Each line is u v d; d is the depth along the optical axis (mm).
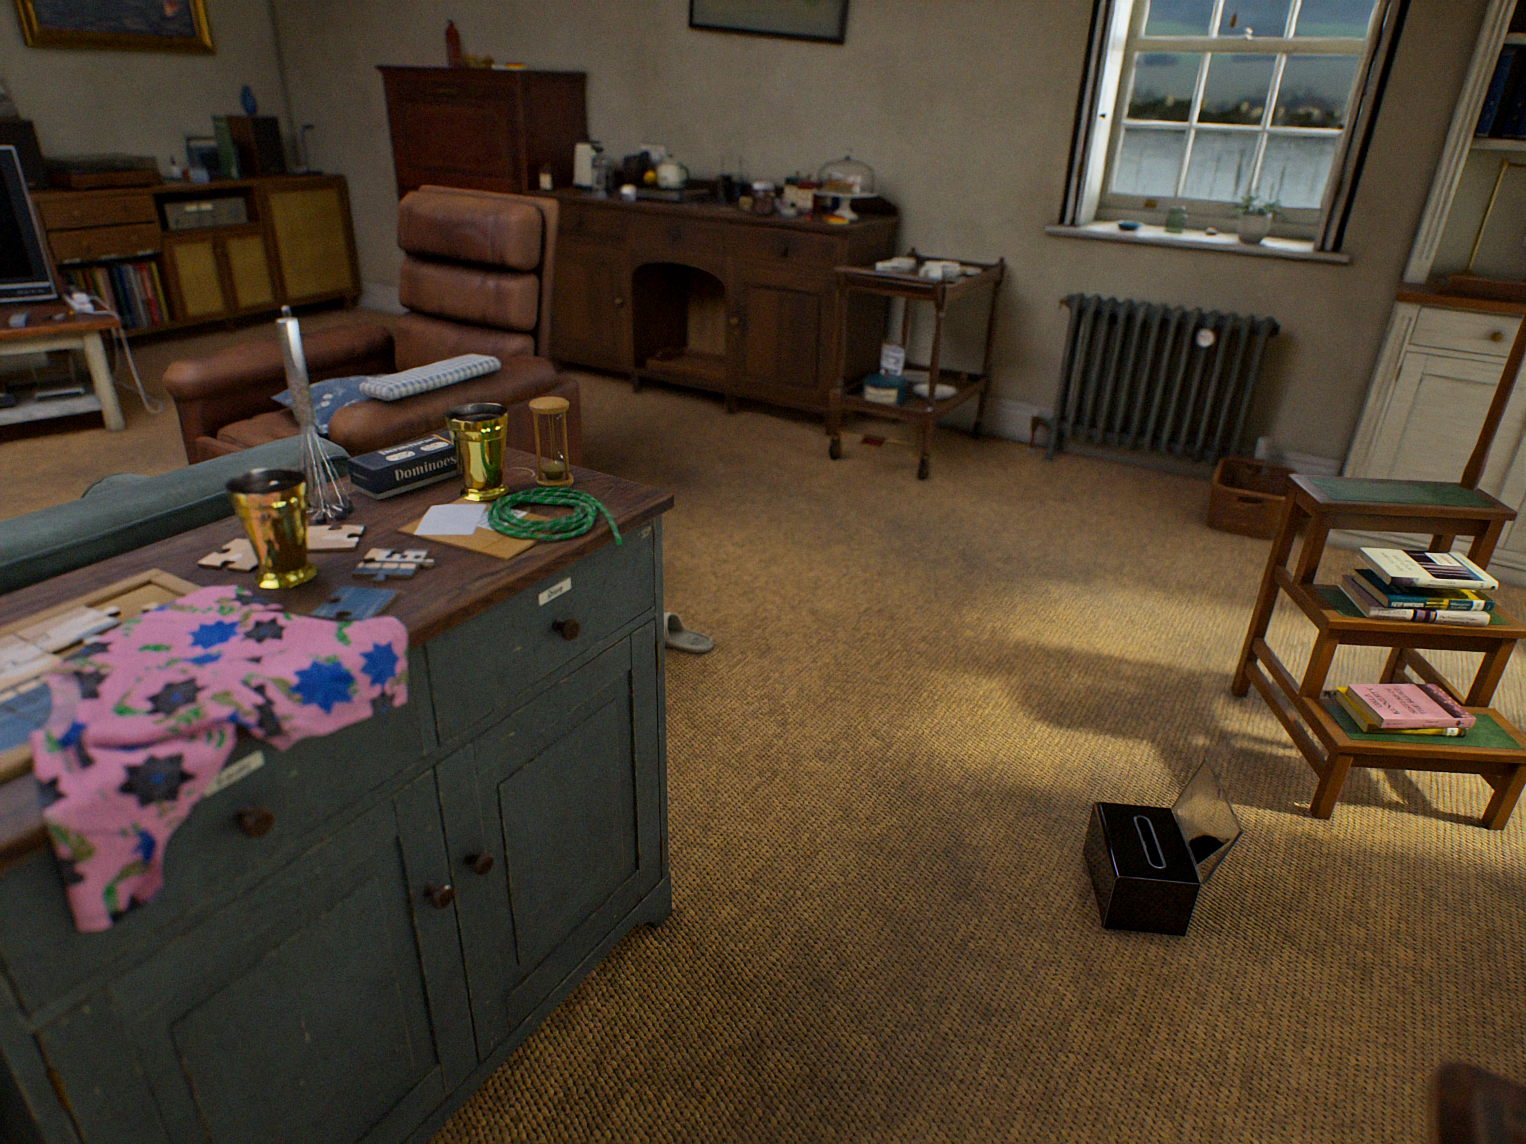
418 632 1072
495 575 1183
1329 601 2140
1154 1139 1448
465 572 1188
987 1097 1500
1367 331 3474
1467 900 1900
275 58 5792
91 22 4946
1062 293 3972
